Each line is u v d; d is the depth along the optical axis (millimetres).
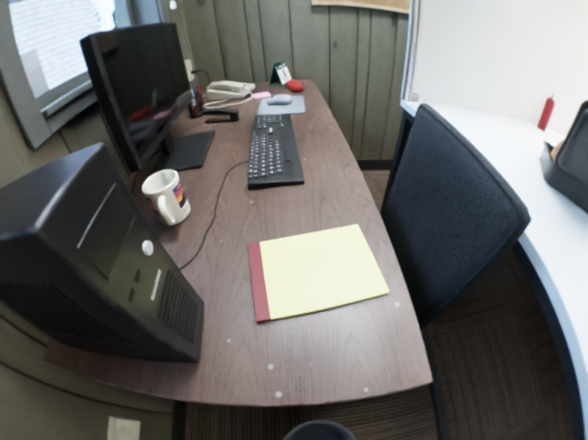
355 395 261
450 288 401
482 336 881
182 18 928
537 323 830
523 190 387
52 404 248
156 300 219
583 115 204
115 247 164
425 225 511
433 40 576
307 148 672
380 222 461
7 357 186
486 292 1033
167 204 453
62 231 109
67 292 137
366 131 1573
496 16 435
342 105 1433
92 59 272
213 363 302
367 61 1206
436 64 641
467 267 354
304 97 1006
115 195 168
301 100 966
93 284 134
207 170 633
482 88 675
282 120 786
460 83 679
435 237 468
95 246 140
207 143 724
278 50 1164
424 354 284
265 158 609
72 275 119
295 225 471
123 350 258
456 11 474
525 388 631
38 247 97
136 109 433
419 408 732
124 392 495
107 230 155
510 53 528
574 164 284
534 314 871
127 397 500
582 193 311
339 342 314
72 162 135
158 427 588
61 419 252
